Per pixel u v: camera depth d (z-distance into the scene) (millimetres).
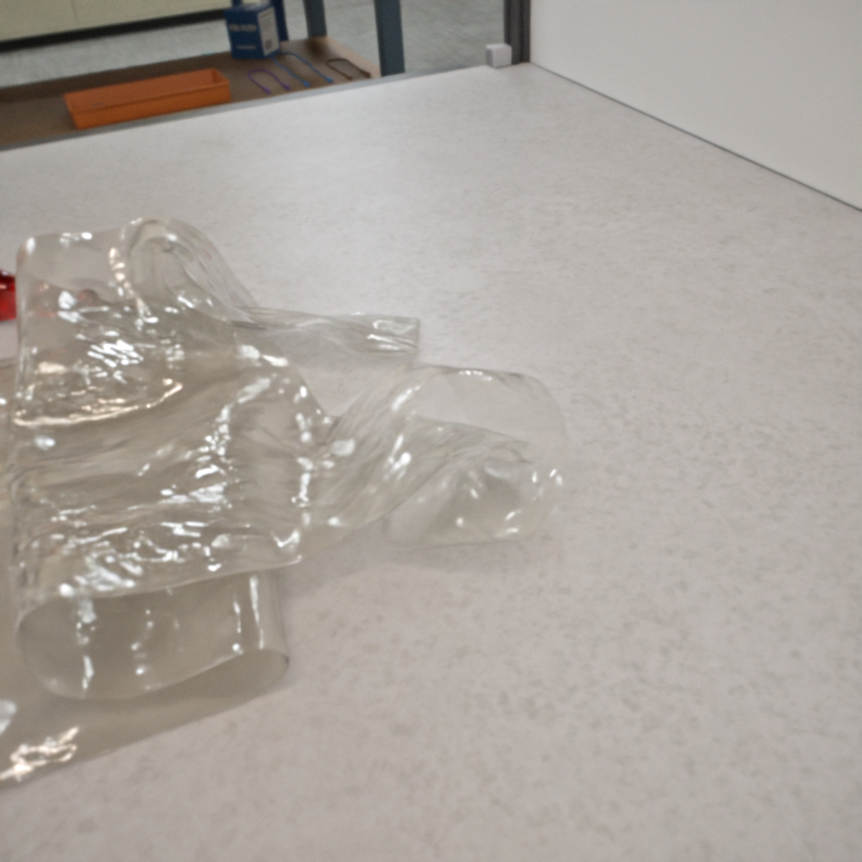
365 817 242
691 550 316
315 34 2591
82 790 254
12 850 240
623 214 554
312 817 243
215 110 797
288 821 242
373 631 295
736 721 259
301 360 436
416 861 231
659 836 233
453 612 299
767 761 248
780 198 559
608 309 459
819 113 546
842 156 539
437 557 321
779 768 246
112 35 4801
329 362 433
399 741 260
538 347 433
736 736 255
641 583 305
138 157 696
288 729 266
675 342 429
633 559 314
